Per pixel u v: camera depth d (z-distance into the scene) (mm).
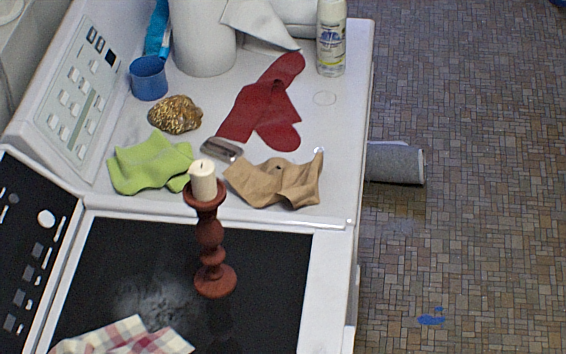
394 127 3365
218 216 1769
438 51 3682
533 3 3914
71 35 1988
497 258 2910
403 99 3476
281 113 2032
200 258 1601
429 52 3678
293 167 1912
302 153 1944
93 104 1979
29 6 2270
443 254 2930
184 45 2081
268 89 2038
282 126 1989
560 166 3196
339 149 1949
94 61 2024
